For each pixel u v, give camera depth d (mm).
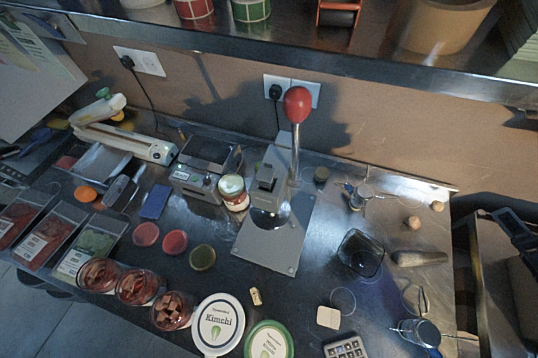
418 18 261
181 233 726
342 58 294
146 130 987
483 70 261
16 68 757
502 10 332
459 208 856
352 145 770
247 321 605
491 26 310
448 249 682
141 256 704
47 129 1248
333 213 755
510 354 573
